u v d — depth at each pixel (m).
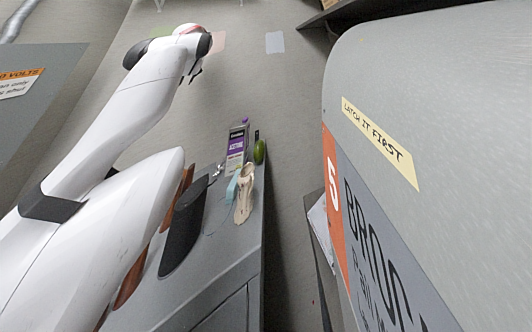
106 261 0.273
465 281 0.147
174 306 0.528
